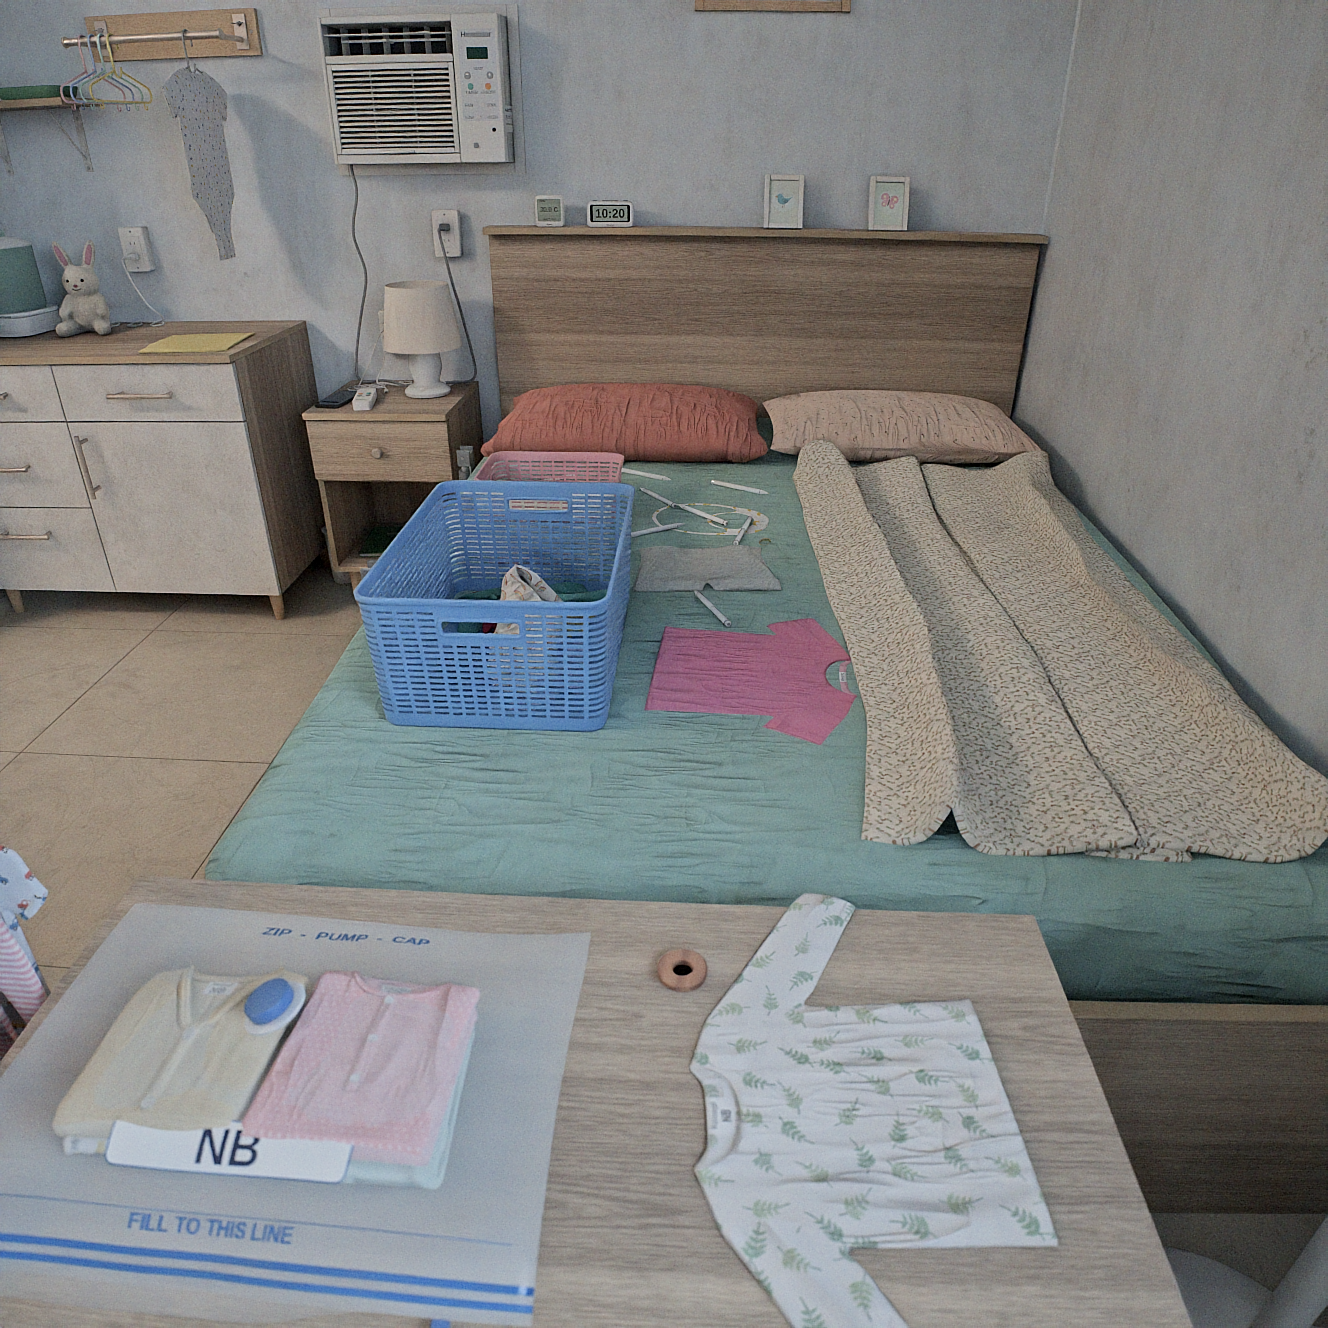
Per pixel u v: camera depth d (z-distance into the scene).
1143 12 1.841
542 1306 0.588
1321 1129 1.075
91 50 2.308
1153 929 0.982
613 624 1.285
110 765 2.027
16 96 2.252
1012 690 1.308
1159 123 1.780
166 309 2.650
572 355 2.607
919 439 2.213
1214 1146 1.099
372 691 1.342
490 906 0.905
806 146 2.363
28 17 2.288
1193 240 1.653
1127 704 1.306
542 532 1.647
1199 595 1.621
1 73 2.355
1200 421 1.627
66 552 2.513
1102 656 1.425
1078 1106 0.714
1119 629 1.510
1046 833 1.052
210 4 2.263
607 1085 0.733
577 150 2.397
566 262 2.485
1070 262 2.240
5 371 2.268
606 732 1.256
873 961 0.845
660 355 2.594
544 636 1.179
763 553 1.788
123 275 2.607
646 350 2.590
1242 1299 1.043
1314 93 1.297
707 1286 0.600
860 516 1.837
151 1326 0.570
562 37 2.269
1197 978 1.026
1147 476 1.828
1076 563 1.700
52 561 2.529
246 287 2.610
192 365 2.240
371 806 1.116
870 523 1.785
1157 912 0.981
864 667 1.394
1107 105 2.023
